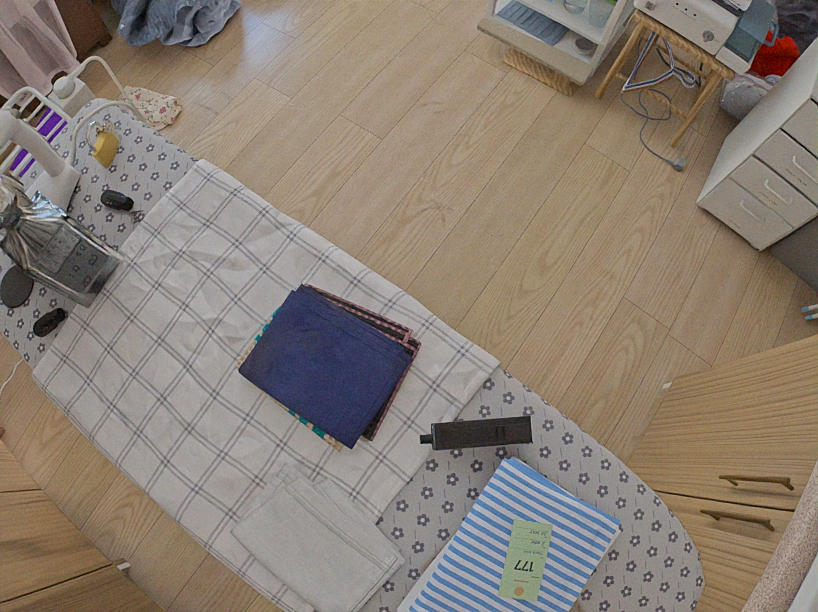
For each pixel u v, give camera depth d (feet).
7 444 4.727
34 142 1.953
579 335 5.085
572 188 5.519
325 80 5.898
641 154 5.653
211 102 5.833
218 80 5.923
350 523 1.886
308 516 1.893
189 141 5.686
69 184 2.235
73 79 2.515
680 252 5.330
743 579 2.006
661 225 5.413
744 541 2.201
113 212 2.268
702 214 5.458
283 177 5.545
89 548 4.050
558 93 5.865
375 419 1.984
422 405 2.036
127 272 2.181
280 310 2.043
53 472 4.668
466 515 1.927
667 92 5.916
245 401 2.038
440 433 1.885
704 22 4.004
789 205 4.300
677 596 1.816
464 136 5.684
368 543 1.867
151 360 2.079
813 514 1.794
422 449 1.990
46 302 2.149
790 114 3.600
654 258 5.308
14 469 4.173
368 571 1.837
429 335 2.096
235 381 2.059
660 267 5.281
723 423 3.217
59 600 3.071
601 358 5.023
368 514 1.922
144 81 5.954
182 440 1.992
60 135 2.399
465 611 1.681
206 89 5.889
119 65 6.048
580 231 5.383
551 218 5.421
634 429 4.832
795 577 1.719
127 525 4.552
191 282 2.170
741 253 5.335
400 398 2.045
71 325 2.114
